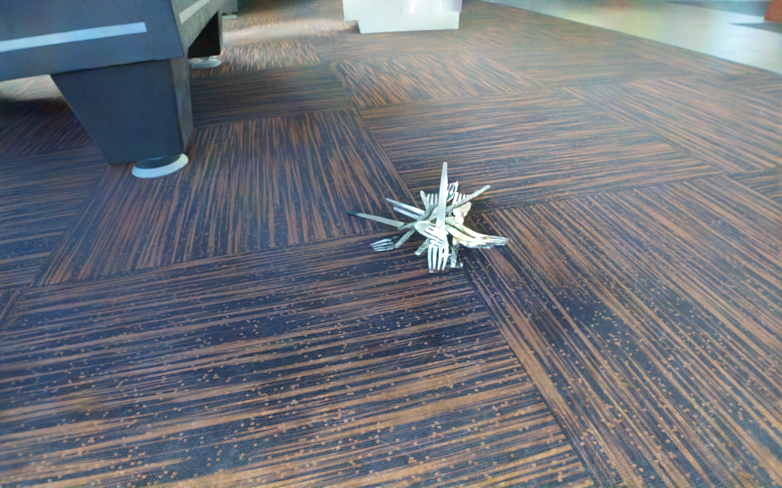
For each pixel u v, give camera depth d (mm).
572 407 402
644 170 801
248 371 456
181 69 814
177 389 439
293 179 825
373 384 437
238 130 1068
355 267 596
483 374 440
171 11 646
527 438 379
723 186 740
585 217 673
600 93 1210
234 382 445
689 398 399
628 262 576
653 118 1033
